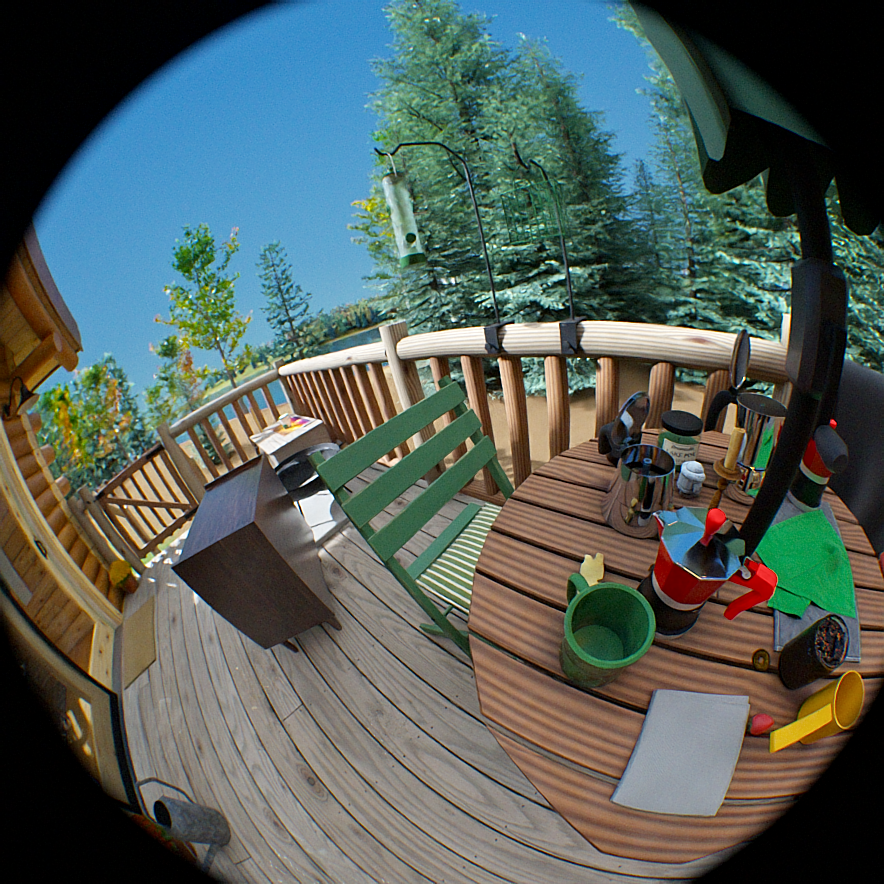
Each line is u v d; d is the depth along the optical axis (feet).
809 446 0.712
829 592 0.376
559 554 1.238
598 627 0.841
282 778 1.417
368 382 5.164
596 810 0.300
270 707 2.271
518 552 1.277
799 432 0.452
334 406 6.451
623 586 0.700
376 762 1.773
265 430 7.672
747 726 0.276
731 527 0.591
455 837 0.970
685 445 1.292
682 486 1.234
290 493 4.650
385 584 3.994
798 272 0.270
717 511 0.558
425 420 2.184
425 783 1.581
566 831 0.834
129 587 3.906
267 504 2.789
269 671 2.760
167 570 4.815
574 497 1.495
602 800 0.325
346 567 4.417
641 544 1.109
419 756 1.836
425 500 2.045
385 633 3.266
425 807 1.303
